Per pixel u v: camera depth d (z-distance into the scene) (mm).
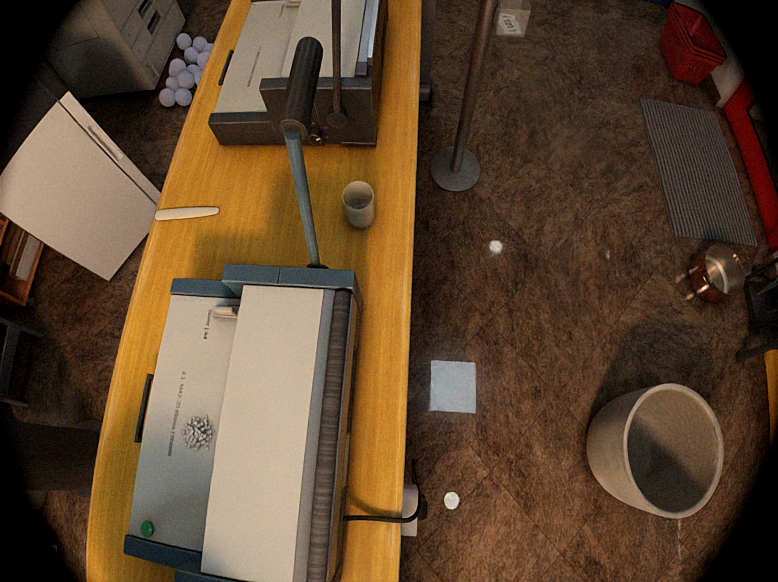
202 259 705
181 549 480
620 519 1302
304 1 726
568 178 1793
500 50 2094
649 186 1772
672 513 986
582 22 2185
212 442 530
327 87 635
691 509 985
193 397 552
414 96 821
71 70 1807
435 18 2200
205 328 587
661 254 1650
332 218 725
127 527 551
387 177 752
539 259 1658
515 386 1483
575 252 1664
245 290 531
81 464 1247
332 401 470
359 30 688
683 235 1672
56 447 1142
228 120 723
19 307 1657
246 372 493
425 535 1318
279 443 463
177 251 713
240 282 533
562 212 1732
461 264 1660
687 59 1856
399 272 685
